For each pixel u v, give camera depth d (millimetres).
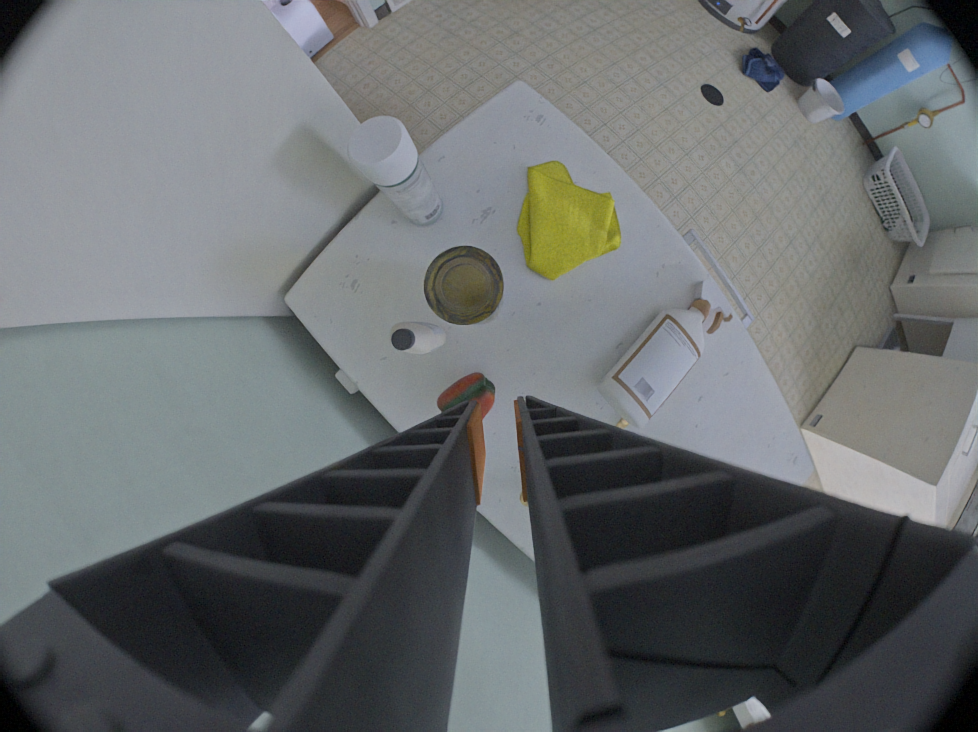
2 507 67
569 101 1244
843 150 1117
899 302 1161
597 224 513
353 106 1291
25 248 104
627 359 489
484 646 422
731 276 1313
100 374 223
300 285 557
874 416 945
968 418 434
